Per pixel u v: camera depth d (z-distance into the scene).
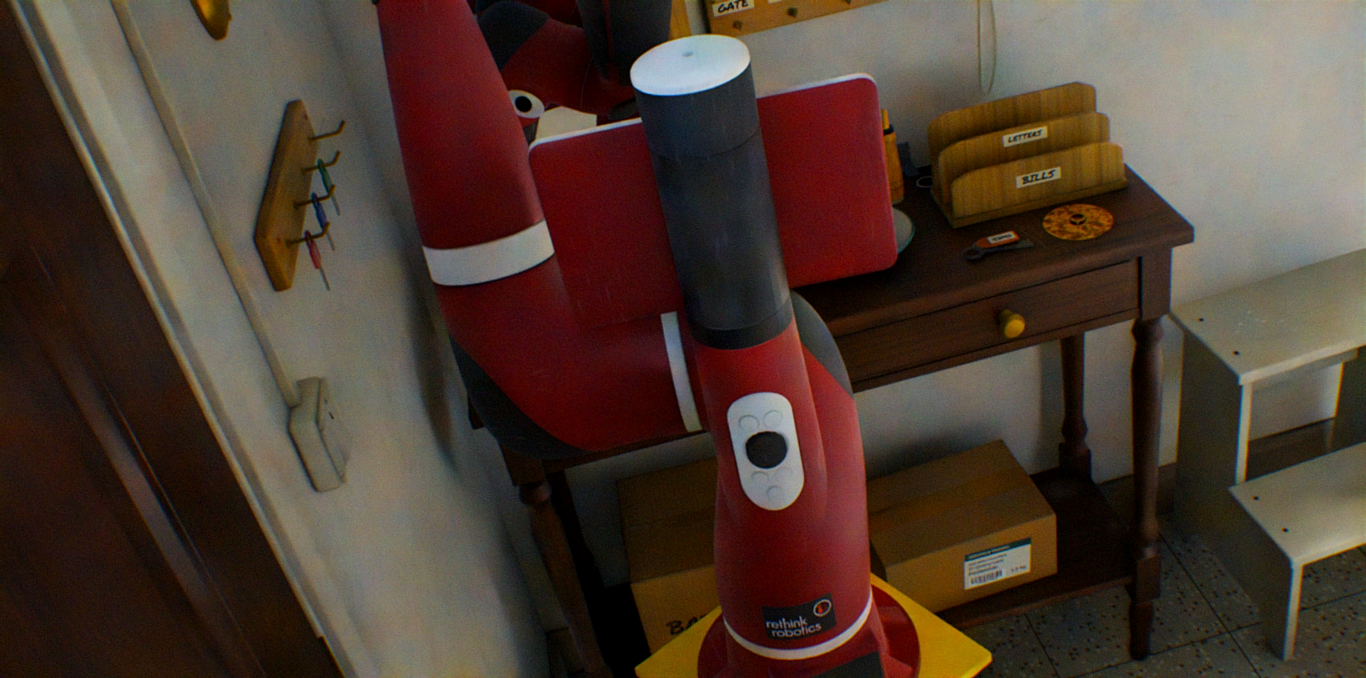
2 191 0.627
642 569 1.860
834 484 1.042
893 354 1.653
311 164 1.273
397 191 1.788
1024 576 1.992
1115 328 2.120
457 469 1.790
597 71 1.321
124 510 0.697
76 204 0.713
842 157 0.926
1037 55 1.834
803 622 1.067
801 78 1.796
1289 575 1.921
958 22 1.788
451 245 1.007
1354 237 2.102
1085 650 2.123
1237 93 1.919
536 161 0.918
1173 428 2.262
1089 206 1.689
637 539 1.915
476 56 0.978
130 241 0.777
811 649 1.087
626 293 0.979
